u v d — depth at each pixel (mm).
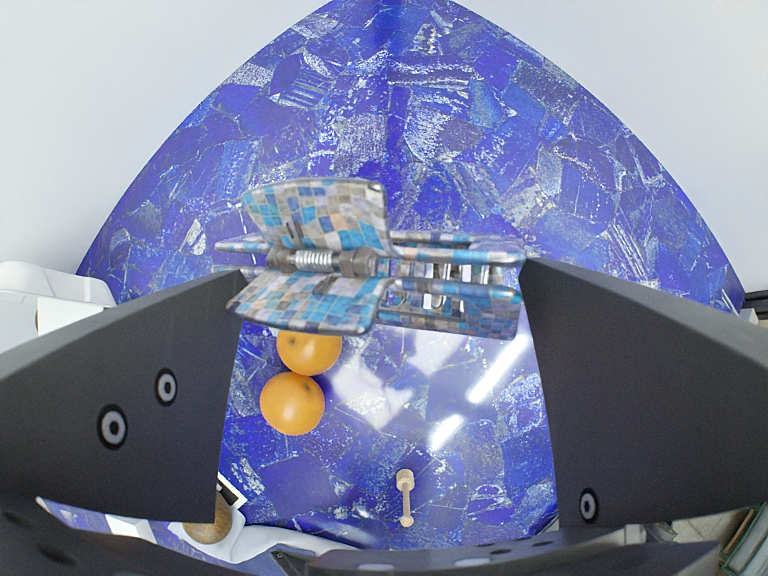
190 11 276
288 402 318
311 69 428
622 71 331
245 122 422
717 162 294
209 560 362
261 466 378
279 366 390
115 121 314
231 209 409
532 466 370
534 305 88
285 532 350
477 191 404
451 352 387
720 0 107
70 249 372
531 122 412
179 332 65
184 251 406
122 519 339
